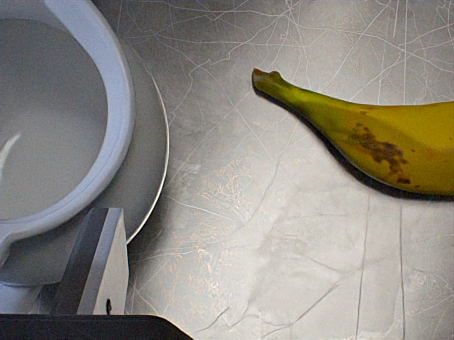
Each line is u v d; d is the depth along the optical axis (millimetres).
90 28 210
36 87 284
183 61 301
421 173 270
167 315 282
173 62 300
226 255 286
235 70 300
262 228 288
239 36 303
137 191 227
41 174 287
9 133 289
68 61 273
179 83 299
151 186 233
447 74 300
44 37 262
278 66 300
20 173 287
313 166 293
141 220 237
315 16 304
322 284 284
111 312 183
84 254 181
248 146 294
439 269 286
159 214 289
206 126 296
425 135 270
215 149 294
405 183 274
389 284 284
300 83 299
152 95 235
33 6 219
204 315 282
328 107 282
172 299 283
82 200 202
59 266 226
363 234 288
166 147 240
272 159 293
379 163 273
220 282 284
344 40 303
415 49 302
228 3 305
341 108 281
